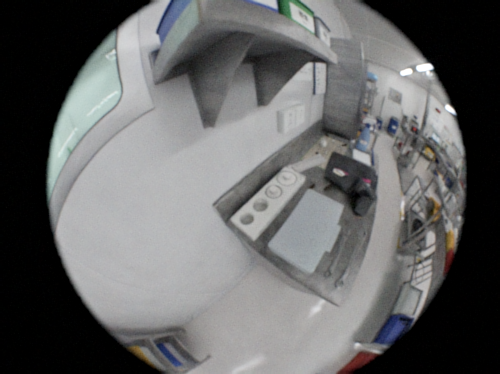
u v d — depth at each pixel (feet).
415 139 3.601
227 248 1.862
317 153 2.018
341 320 1.632
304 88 1.525
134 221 0.633
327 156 1.995
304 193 1.535
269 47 0.509
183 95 0.590
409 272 1.467
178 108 0.613
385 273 2.100
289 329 1.865
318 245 1.071
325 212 1.307
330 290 0.742
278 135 1.570
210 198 1.174
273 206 1.344
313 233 1.168
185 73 0.498
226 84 0.468
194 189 0.991
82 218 0.232
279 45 0.464
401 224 3.002
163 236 0.889
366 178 1.464
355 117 2.014
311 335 1.551
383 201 4.050
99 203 0.370
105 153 0.349
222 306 2.549
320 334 1.493
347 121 2.217
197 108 0.705
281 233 1.226
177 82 0.512
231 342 1.614
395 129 7.669
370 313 1.338
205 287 1.927
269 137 1.449
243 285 3.032
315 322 1.862
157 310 1.012
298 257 1.029
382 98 7.635
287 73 0.719
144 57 0.252
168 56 0.188
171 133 0.659
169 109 0.573
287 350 1.283
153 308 0.930
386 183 4.669
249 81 0.878
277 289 2.849
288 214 1.367
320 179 1.659
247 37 0.243
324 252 1.009
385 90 6.643
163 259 0.952
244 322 2.167
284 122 1.349
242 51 0.300
